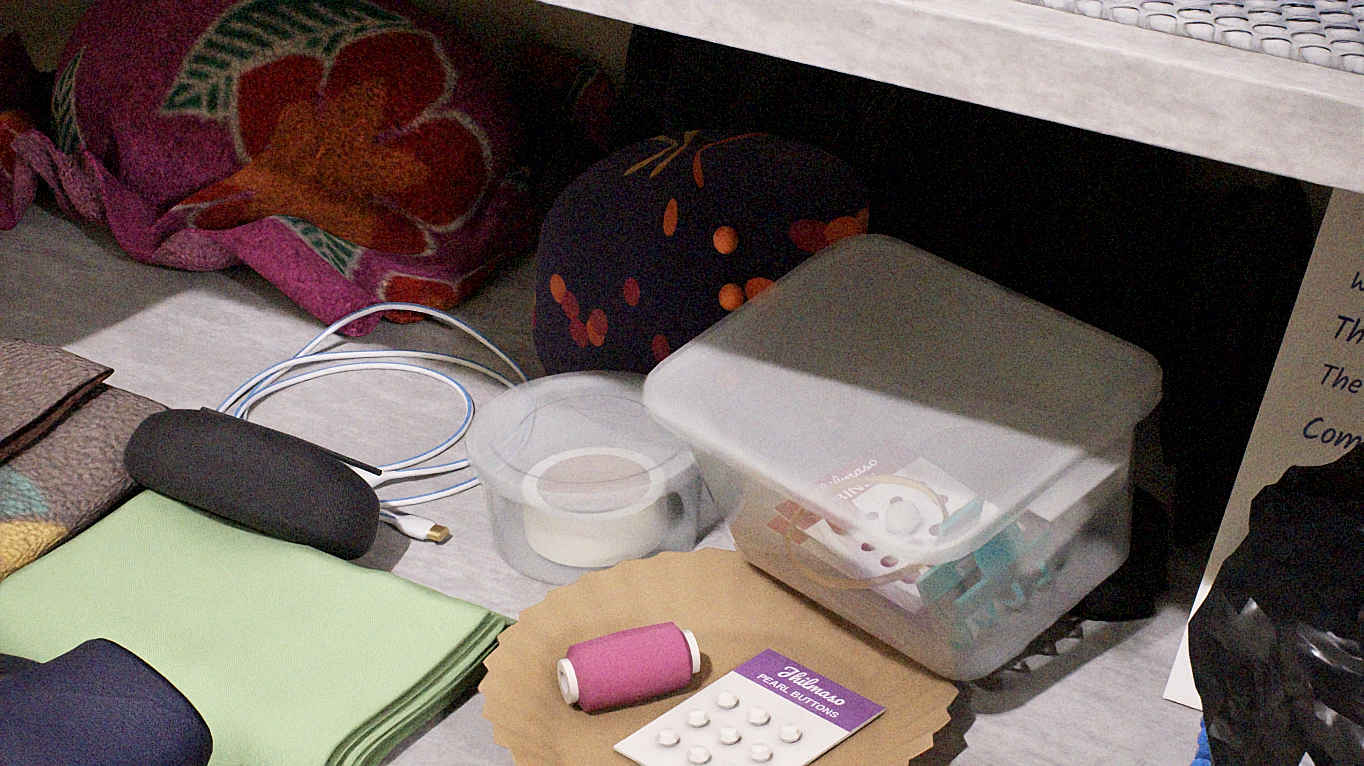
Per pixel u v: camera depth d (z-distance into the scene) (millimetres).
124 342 1337
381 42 1380
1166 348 1242
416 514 1191
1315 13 730
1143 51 712
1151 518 1100
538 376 1294
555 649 1079
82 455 1191
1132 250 1216
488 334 1332
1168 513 1172
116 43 1440
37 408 1203
